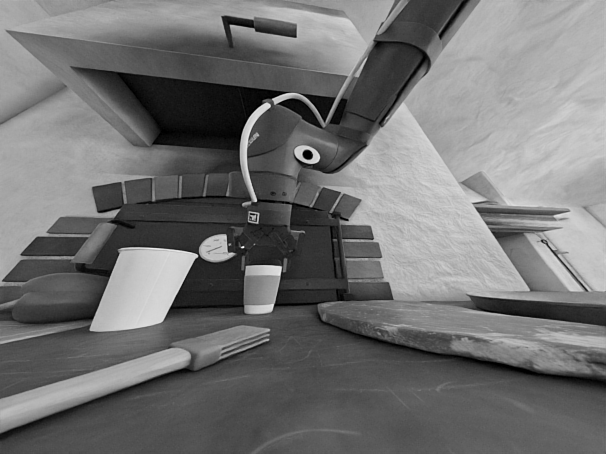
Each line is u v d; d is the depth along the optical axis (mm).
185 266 233
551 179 2103
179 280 225
